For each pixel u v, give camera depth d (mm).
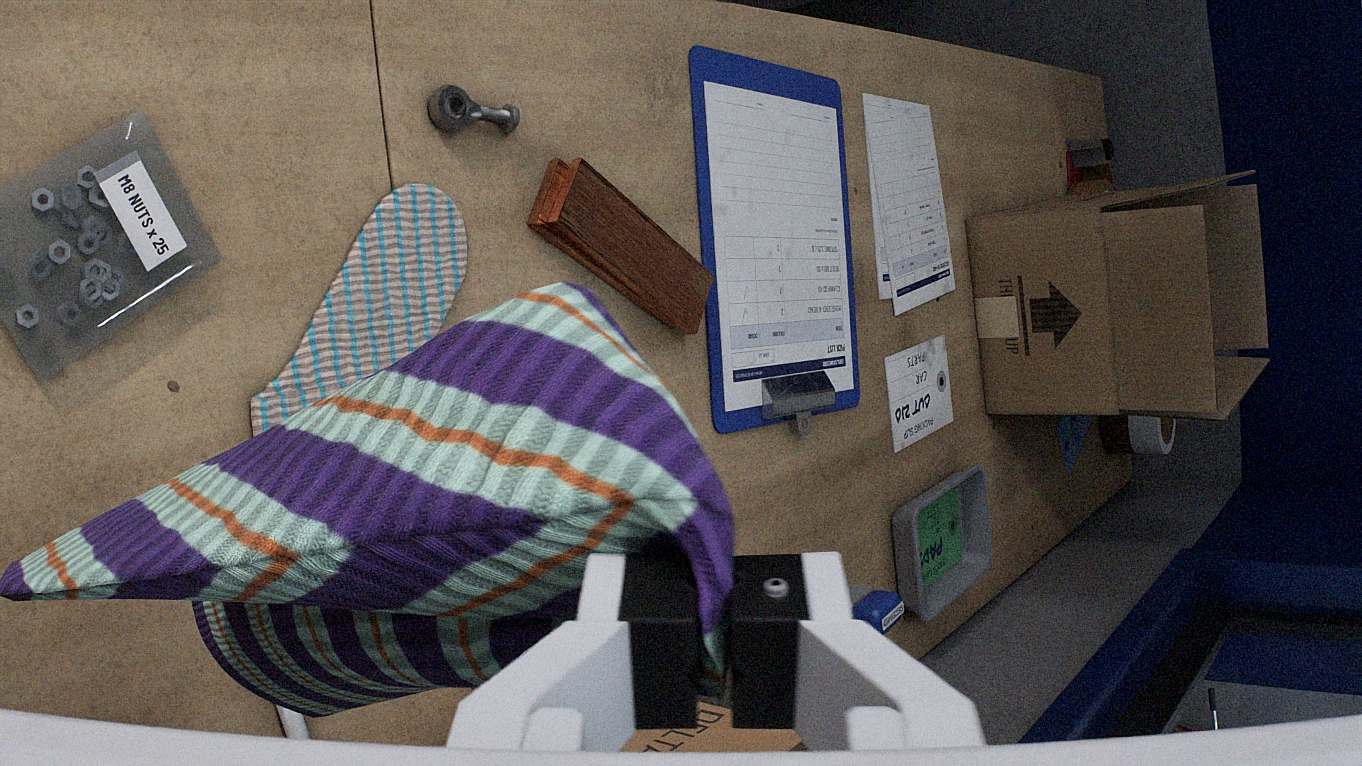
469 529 141
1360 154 1412
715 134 854
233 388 544
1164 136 1607
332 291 587
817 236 968
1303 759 86
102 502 486
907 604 1083
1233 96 1521
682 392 829
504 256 691
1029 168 1379
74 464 475
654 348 804
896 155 1089
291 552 148
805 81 957
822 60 986
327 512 149
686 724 133
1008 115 1328
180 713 515
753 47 901
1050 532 1433
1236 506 1507
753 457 900
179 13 512
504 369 151
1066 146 1495
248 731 545
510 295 695
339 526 147
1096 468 1584
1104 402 1158
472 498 141
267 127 556
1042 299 1178
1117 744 92
